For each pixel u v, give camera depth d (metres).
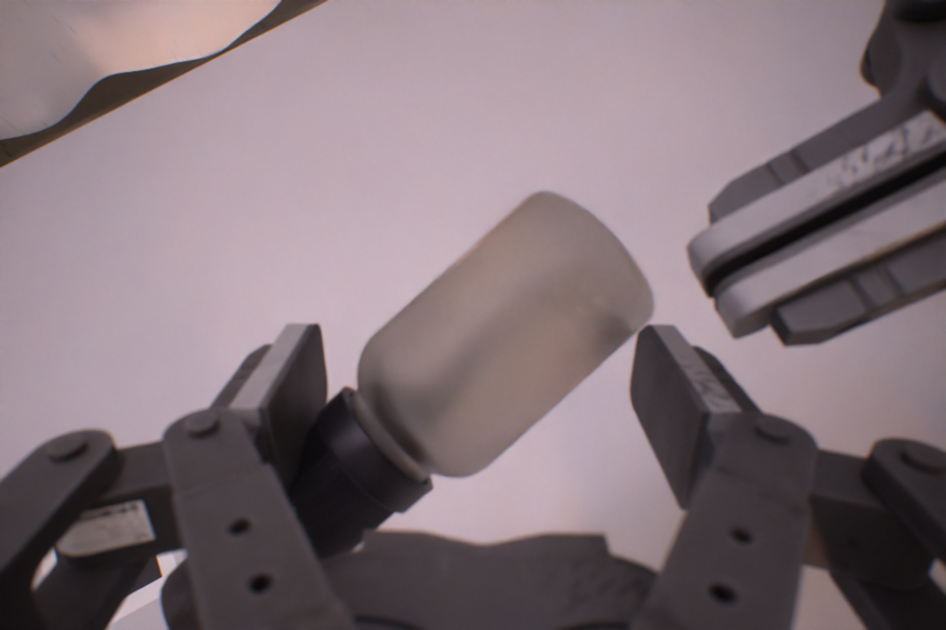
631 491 0.349
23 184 0.484
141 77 0.608
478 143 0.458
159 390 0.401
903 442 0.082
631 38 0.485
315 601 0.054
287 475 0.106
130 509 0.084
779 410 0.359
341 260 0.428
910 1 0.085
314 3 0.629
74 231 0.460
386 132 0.470
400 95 0.484
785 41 0.469
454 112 0.472
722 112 0.448
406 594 0.061
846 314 0.083
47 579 0.086
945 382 0.357
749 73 0.460
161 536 0.088
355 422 0.111
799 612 0.317
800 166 0.091
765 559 0.058
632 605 0.060
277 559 0.059
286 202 0.453
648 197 0.425
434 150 0.459
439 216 0.435
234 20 0.514
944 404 0.352
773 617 0.052
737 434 0.085
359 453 0.109
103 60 0.509
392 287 0.416
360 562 0.065
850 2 0.479
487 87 0.479
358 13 0.526
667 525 0.340
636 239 0.413
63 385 0.409
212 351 0.409
